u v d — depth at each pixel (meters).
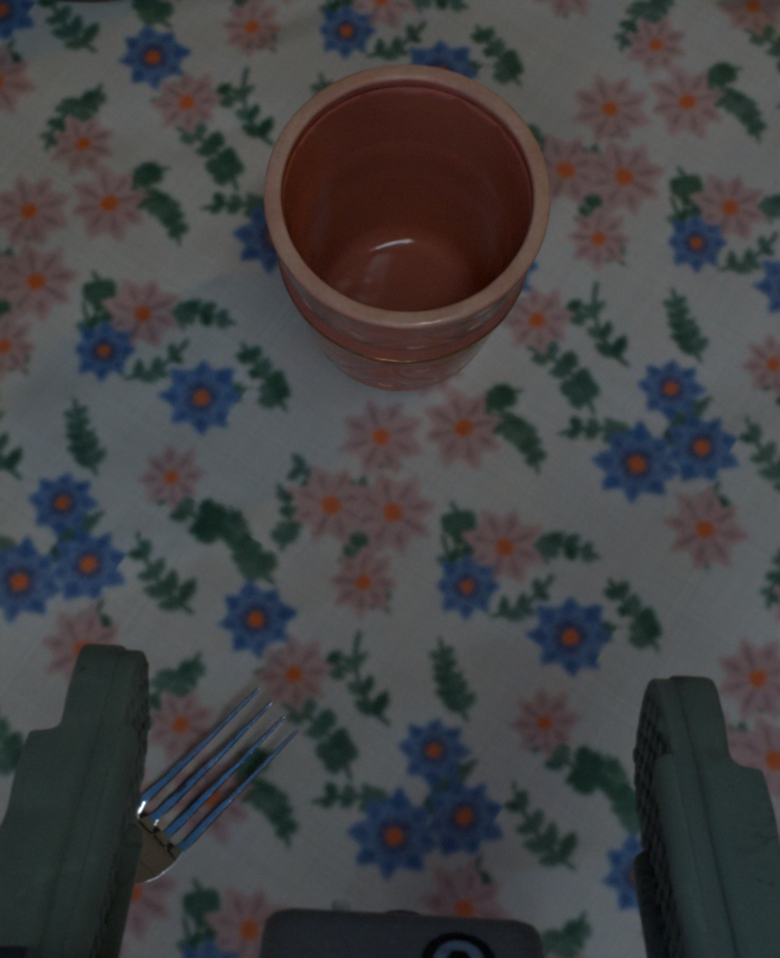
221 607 0.460
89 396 0.475
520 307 0.485
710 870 0.221
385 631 0.459
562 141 0.499
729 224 0.493
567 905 0.441
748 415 0.478
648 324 0.484
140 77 0.502
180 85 0.502
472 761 0.450
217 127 0.498
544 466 0.472
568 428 0.476
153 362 0.478
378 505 0.469
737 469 0.473
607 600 0.463
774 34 0.510
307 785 0.448
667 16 0.511
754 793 0.234
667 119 0.502
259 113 0.500
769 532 0.469
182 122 0.498
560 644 0.459
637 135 0.500
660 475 0.472
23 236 0.488
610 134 0.500
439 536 0.466
